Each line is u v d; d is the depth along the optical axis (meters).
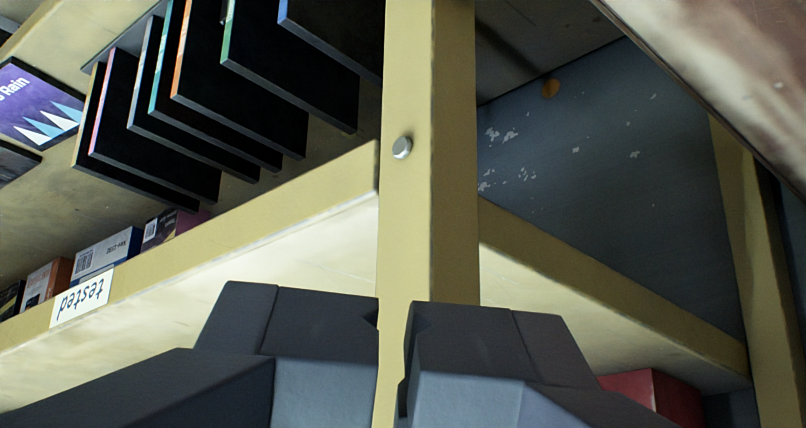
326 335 0.066
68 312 0.502
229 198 1.127
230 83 0.718
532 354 0.067
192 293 0.441
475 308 0.075
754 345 0.572
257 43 0.654
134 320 0.486
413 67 0.335
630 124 0.756
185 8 0.717
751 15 0.387
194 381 0.055
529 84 0.867
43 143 0.985
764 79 0.432
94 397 0.051
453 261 0.299
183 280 0.423
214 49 0.716
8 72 0.853
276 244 0.377
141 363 0.057
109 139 0.779
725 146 0.640
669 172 0.709
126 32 0.796
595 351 0.517
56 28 0.801
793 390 0.543
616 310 0.451
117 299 0.460
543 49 0.809
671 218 0.693
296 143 0.757
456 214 0.309
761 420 0.551
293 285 0.426
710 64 0.422
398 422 0.076
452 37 0.344
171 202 0.854
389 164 0.325
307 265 0.400
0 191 1.128
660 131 0.730
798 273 0.602
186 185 0.829
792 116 0.463
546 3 0.748
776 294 0.573
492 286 0.419
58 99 0.897
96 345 0.536
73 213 1.186
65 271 1.333
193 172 0.840
